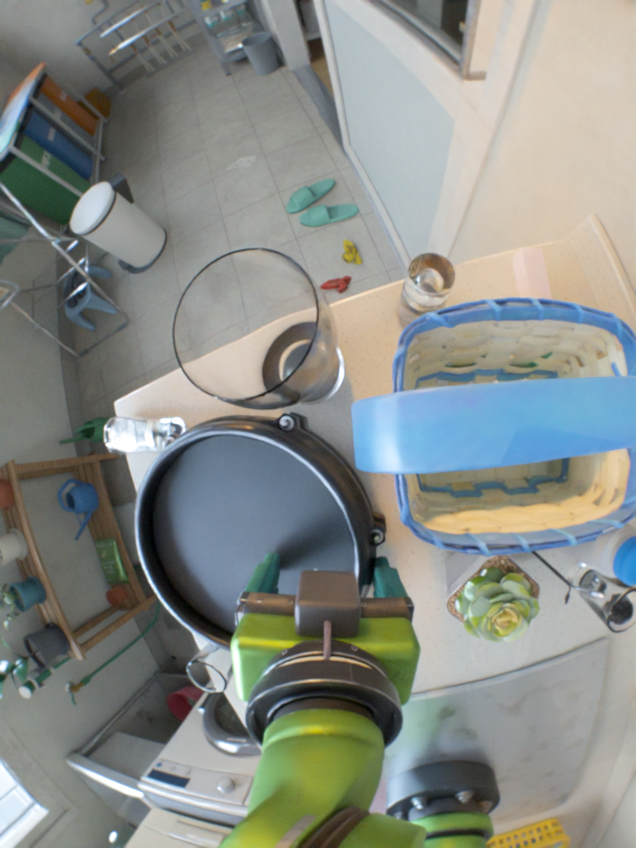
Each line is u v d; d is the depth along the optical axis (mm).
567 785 233
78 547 1187
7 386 1021
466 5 947
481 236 463
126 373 1392
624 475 163
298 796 54
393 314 293
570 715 244
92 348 1427
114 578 1203
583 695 242
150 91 1404
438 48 278
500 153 294
